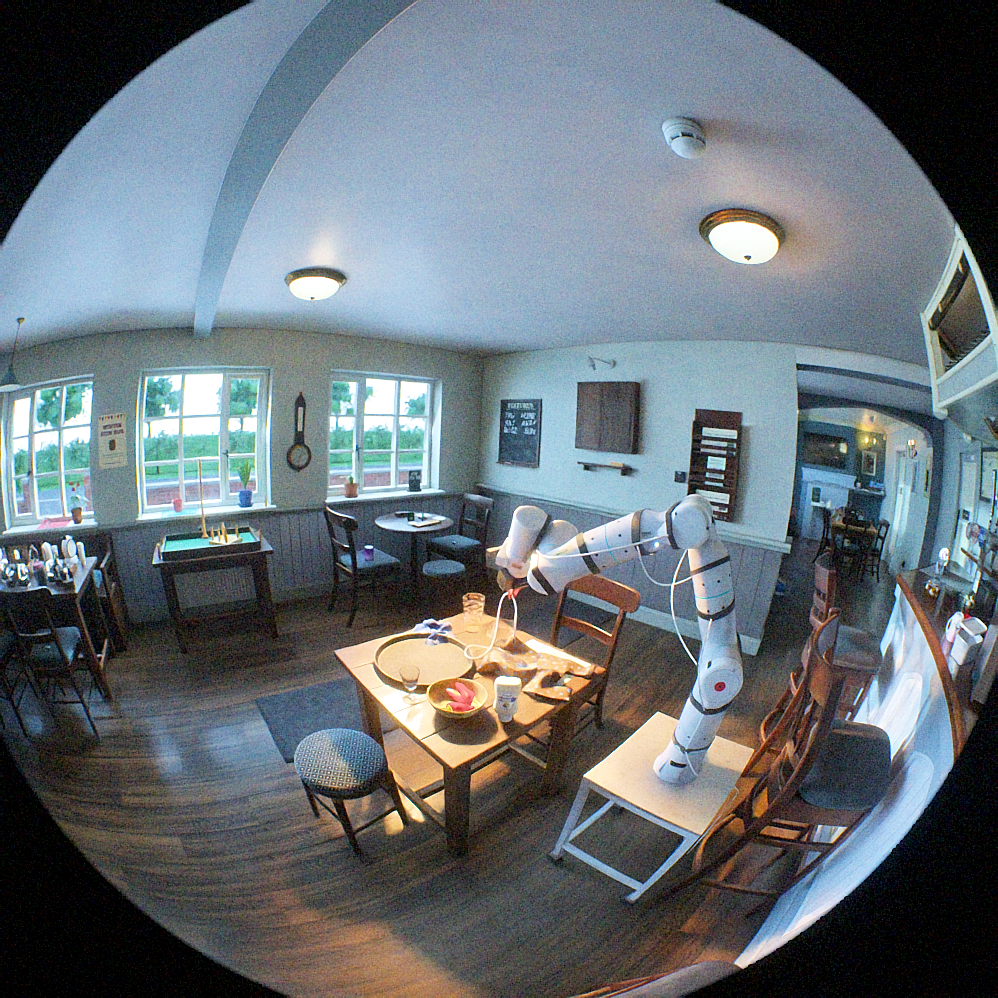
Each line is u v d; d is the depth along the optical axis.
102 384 1.731
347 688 2.090
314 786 0.884
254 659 2.181
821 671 0.523
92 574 1.476
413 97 0.532
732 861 0.673
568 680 1.197
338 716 1.809
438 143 0.758
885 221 0.352
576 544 0.932
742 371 2.361
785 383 2.108
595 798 1.296
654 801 0.699
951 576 0.695
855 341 1.446
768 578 2.308
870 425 4.675
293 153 0.684
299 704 1.838
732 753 0.805
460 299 2.329
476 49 0.354
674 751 0.784
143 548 2.186
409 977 0.289
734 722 1.646
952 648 0.276
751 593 2.413
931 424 1.941
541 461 3.896
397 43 0.309
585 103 0.529
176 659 1.875
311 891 0.638
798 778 0.451
